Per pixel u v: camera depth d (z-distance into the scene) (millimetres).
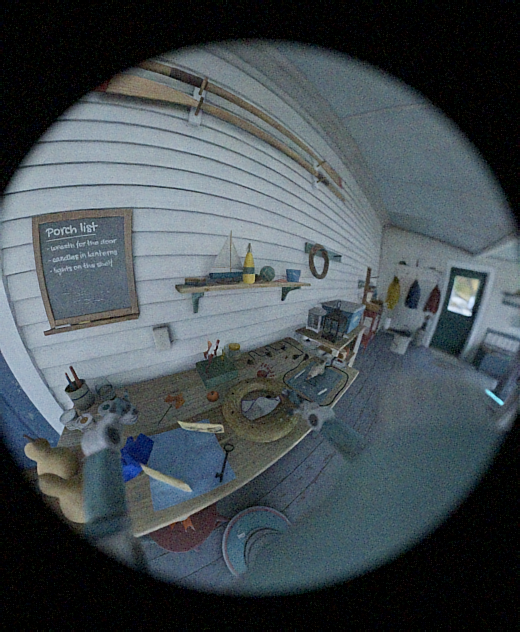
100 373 493
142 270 530
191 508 196
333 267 1460
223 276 650
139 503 171
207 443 388
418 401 67
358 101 378
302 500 544
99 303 436
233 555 232
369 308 2036
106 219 363
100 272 411
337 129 717
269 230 863
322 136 824
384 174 1079
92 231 345
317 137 808
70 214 266
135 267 510
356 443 211
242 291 866
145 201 439
